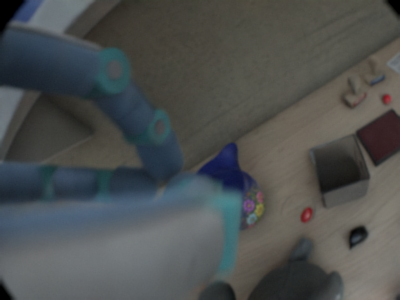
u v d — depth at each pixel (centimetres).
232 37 32.6
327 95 41.6
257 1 28.0
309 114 42.3
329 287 12.6
